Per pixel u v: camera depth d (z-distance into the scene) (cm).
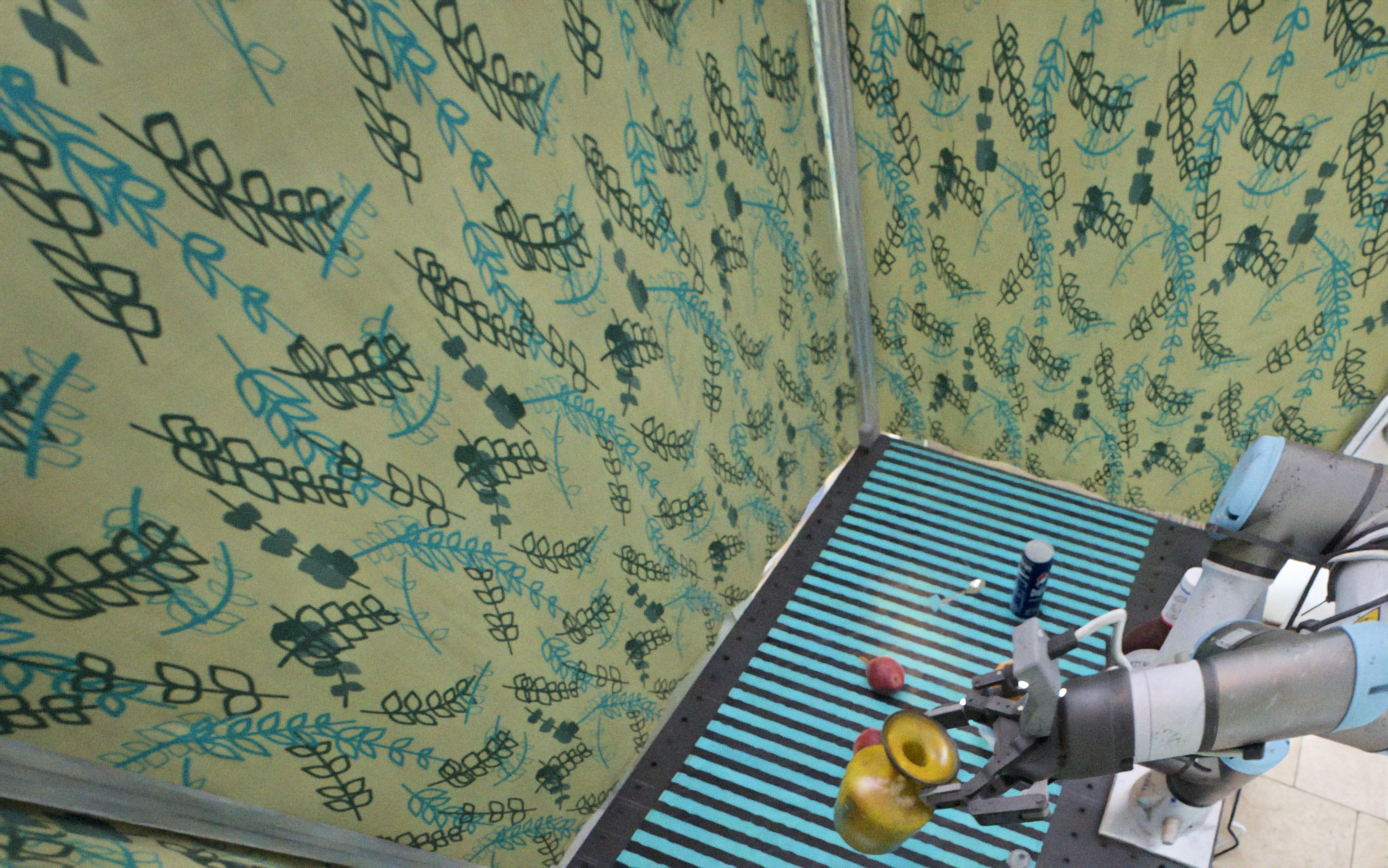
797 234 64.0
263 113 27.1
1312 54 48.0
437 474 40.1
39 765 26.0
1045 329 74.7
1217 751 29.5
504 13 33.9
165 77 24.6
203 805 31.8
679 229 49.8
